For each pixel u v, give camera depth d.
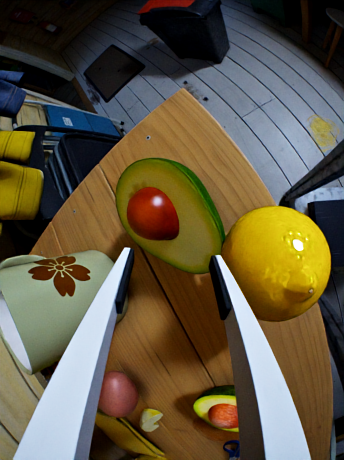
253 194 0.130
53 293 0.132
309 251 0.060
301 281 0.057
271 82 0.673
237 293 0.065
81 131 0.641
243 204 0.135
